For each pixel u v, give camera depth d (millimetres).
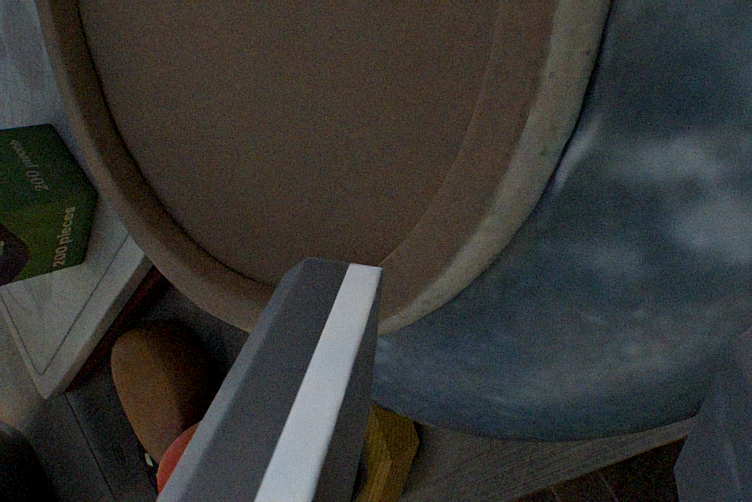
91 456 731
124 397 546
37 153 493
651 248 125
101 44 200
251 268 177
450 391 171
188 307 521
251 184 168
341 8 136
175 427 500
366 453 367
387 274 132
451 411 180
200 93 174
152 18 180
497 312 143
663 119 113
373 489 377
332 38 139
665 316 133
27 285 633
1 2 526
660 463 1338
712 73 108
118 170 199
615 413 158
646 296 131
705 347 137
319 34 141
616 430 168
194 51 171
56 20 199
